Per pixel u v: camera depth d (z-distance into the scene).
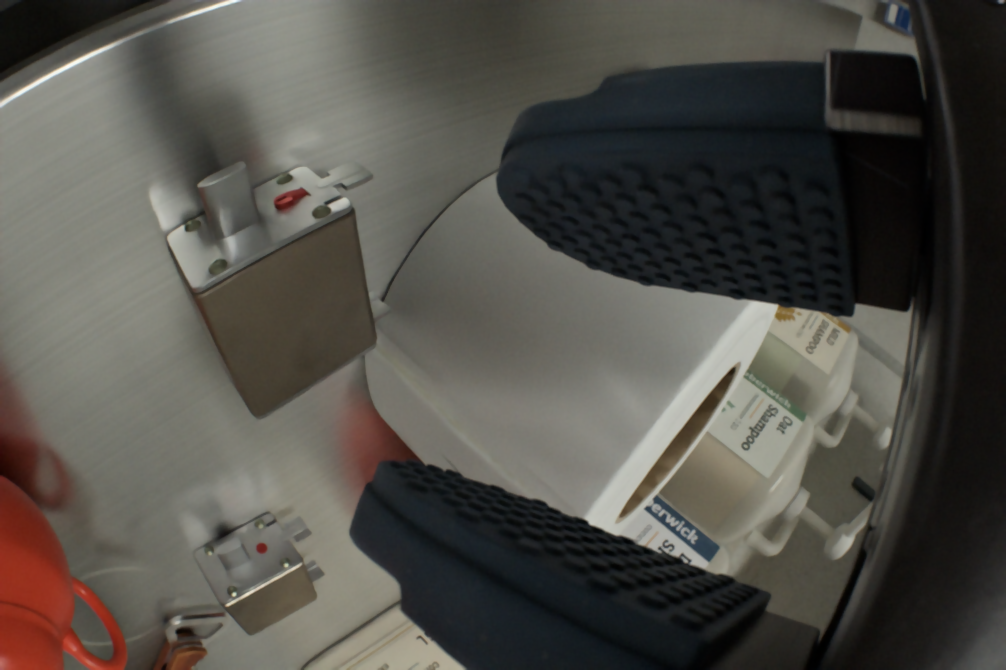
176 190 0.109
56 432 0.109
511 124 0.185
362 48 0.124
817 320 0.680
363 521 0.056
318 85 0.122
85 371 0.111
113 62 0.077
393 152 0.155
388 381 0.191
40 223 0.082
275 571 0.187
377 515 0.055
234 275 0.105
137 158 0.096
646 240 0.072
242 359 0.119
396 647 0.369
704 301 0.148
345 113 0.134
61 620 0.083
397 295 0.186
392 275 0.187
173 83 0.092
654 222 0.066
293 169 0.133
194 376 0.144
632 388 0.141
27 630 0.065
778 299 0.070
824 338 0.656
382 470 0.060
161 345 0.129
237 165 0.105
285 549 0.197
